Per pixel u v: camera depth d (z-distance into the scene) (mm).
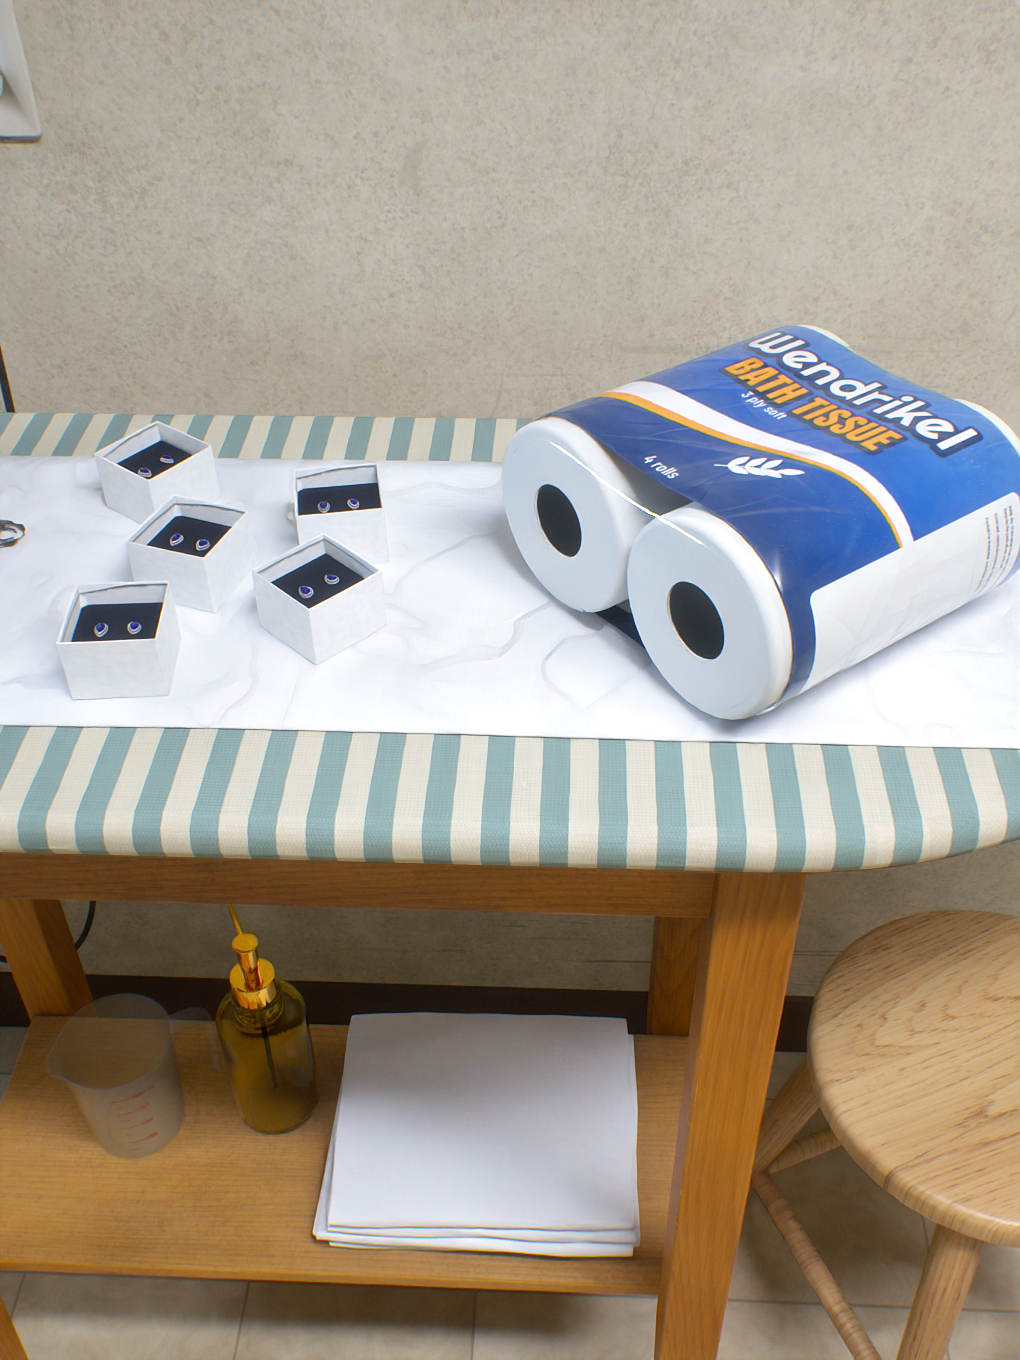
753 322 1011
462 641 760
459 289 1005
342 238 984
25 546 834
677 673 707
